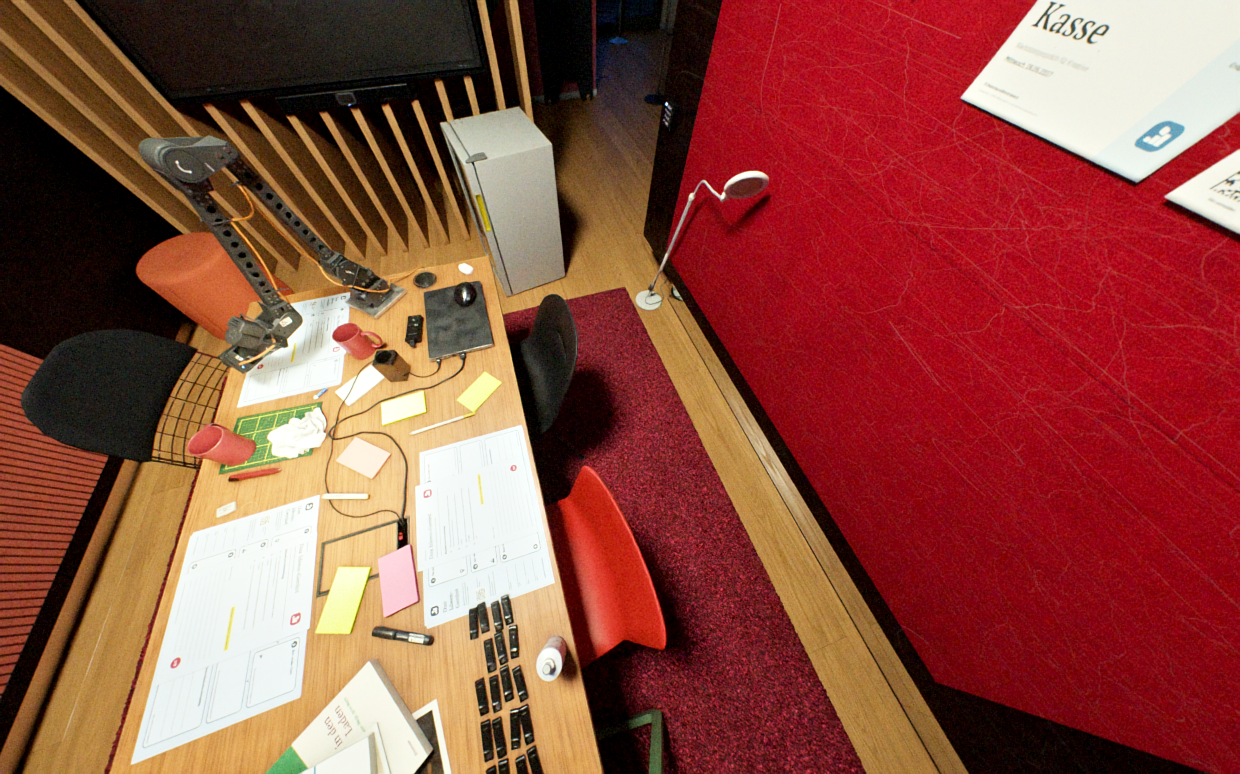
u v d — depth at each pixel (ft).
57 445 4.351
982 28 1.806
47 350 4.474
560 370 4.004
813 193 3.010
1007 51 1.743
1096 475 1.826
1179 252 1.437
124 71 4.994
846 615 4.442
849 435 3.308
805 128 2.924
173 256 5.794
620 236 8.491
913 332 2.516
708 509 5.061
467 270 4.211
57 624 4.192
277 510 2.763
